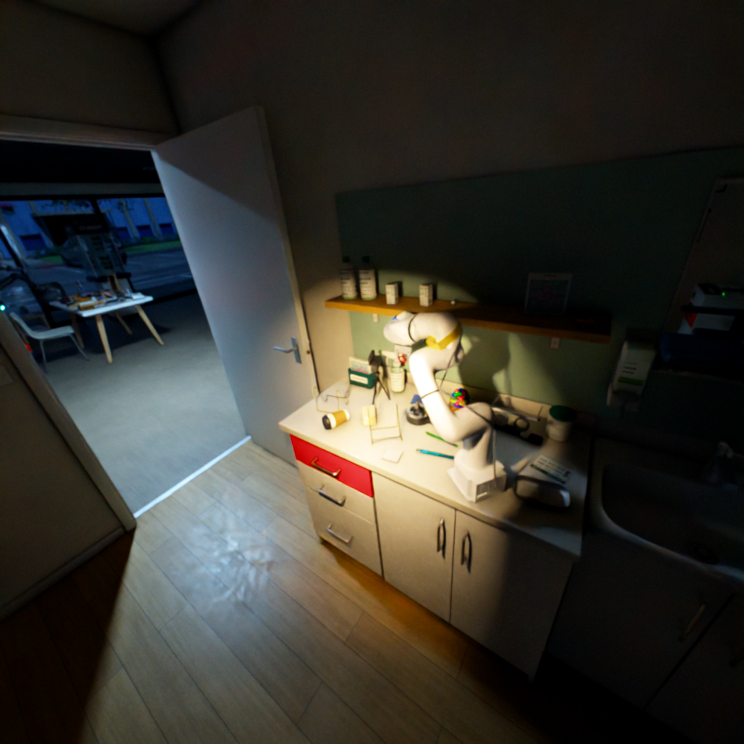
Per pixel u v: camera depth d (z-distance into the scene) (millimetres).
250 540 1792
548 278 974
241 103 1438
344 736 1099
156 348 4692
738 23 658
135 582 1629
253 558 1696
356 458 1123
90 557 1767
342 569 1609
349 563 1633
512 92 902
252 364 2021
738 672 793
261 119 1203
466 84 953
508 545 911
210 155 1431
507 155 970
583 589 957
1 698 1259
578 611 1006
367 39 1049
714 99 714
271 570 1632
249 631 1399
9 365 1382
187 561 1709
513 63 875
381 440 1192
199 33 1406
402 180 1179
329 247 1503
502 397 1306
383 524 1247
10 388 1398
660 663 914
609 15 747
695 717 925
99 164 4486
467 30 900
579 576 945
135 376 3870
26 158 3781
